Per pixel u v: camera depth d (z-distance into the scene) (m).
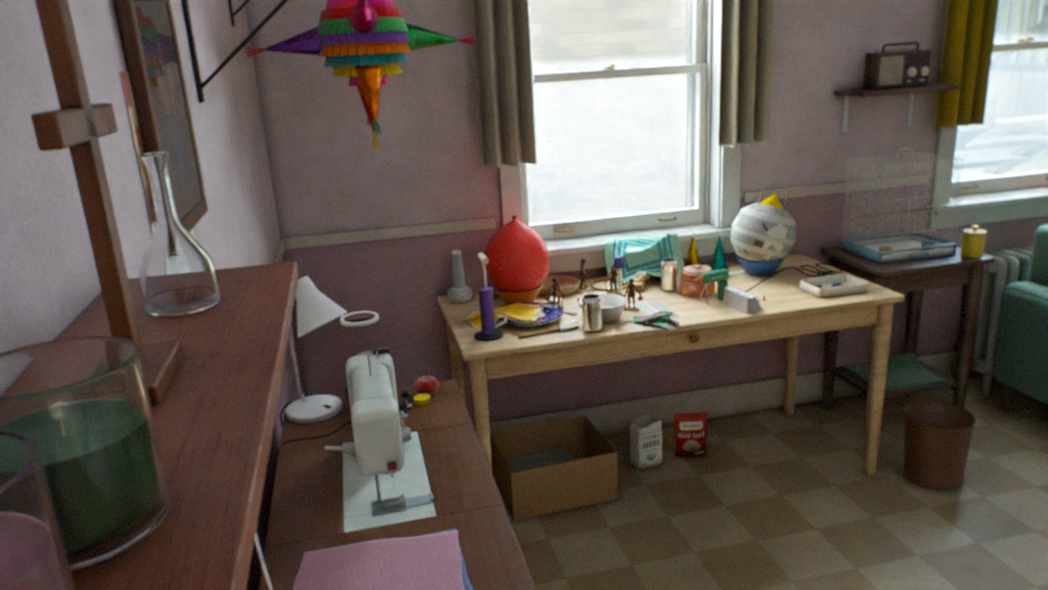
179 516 0.411
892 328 3.746
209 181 1.591
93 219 0.540
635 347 2.693
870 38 3.314
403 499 1.654
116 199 0.944
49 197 0.736
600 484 2.985
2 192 0.639
